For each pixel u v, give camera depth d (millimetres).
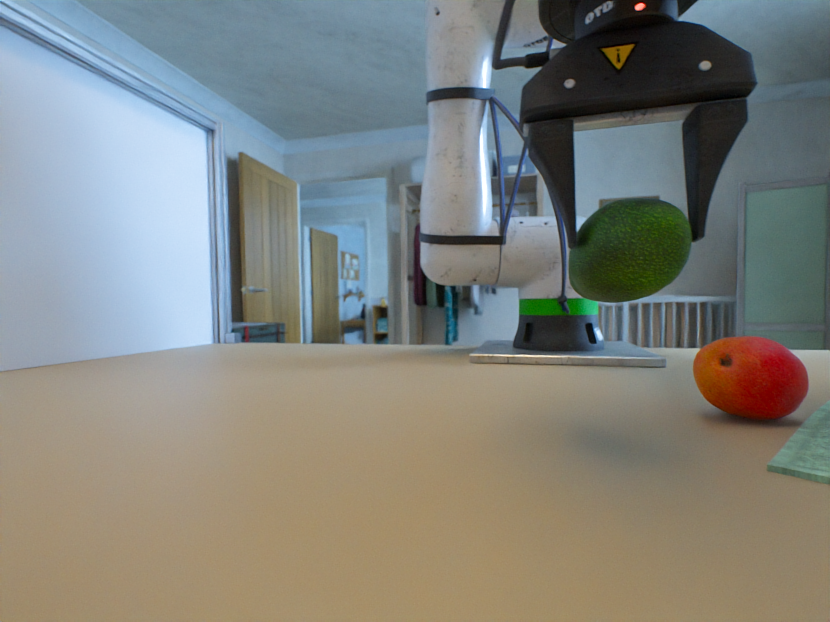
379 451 299
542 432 337
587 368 652
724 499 221
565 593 151
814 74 2863
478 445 308
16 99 720
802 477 245
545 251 749
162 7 2146
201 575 164
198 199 1112
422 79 2868
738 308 2762
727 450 292
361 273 8651
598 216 271
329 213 6164
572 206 272
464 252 755
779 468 252
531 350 771
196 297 1104
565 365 685
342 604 147
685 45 253
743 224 2731
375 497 228
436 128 719
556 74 269
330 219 6164
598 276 274
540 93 271
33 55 745
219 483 249
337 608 145
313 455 292
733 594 150
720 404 363
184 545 185
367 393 491
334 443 317
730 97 259
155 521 206
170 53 2538
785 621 137
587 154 3384
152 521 206
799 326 2606
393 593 152
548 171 275
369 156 3823
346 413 403
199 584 159
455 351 899
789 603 145
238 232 3411
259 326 2706
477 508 214
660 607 144
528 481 246
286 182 3806
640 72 258
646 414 386
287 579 161
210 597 152
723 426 347
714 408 404
